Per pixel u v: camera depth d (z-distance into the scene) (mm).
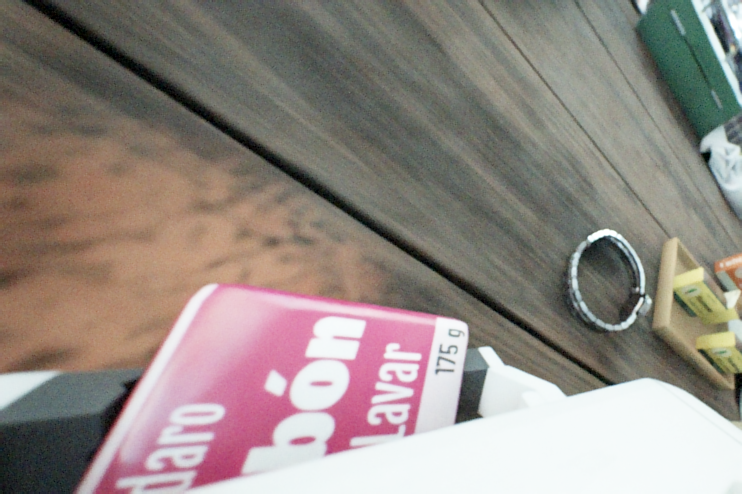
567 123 220
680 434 67
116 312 61
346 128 106
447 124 139
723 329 302
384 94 120
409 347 72
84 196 63
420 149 124
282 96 94
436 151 130
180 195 73
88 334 58
